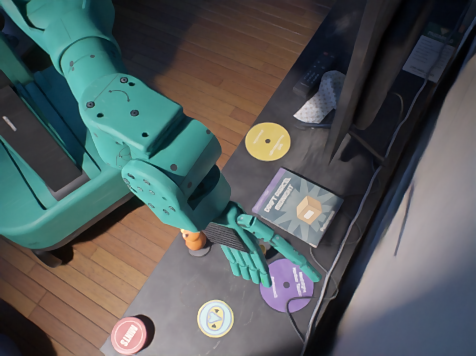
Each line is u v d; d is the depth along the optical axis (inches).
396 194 44.18
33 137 41.43
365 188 37.22
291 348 31.53
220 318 32.82
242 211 20.39
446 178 22.93
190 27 76.59
